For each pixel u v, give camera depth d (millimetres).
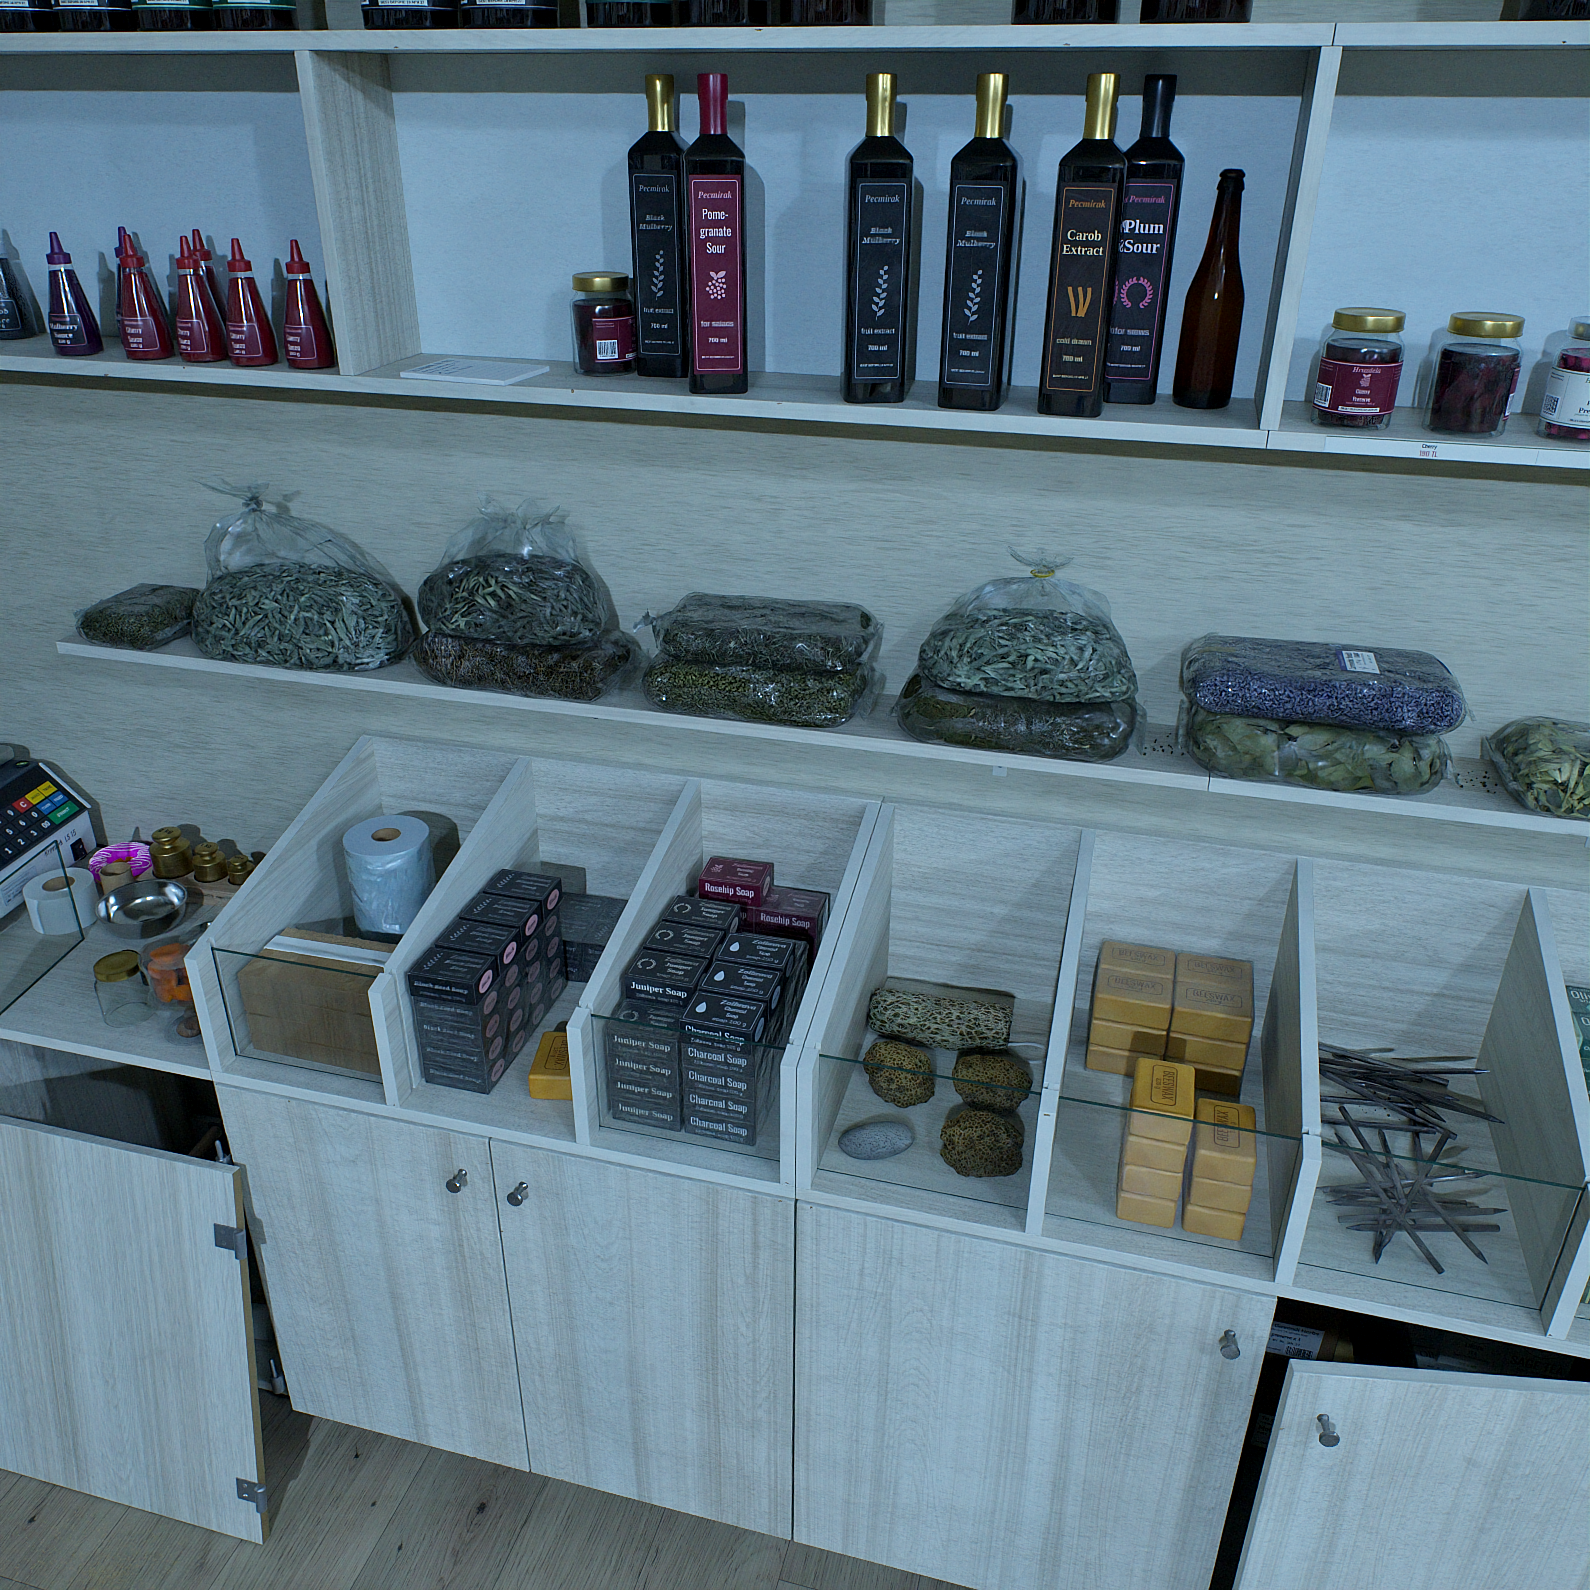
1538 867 1639
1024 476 1595
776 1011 1650
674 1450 1845
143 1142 2379
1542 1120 1475
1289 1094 1506
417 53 1559
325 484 1852
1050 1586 1762
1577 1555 1456
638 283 1537
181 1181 1811
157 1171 1818
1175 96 1378
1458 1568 1484
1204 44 1216
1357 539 1528
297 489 1867
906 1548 1806
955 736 1597
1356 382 1318
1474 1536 1458
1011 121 1427
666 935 1720
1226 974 1738
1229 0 1214
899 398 1454
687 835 1848
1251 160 1385
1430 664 1509
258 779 2119
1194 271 1444
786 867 1902
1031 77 1404
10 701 2186
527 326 1668
